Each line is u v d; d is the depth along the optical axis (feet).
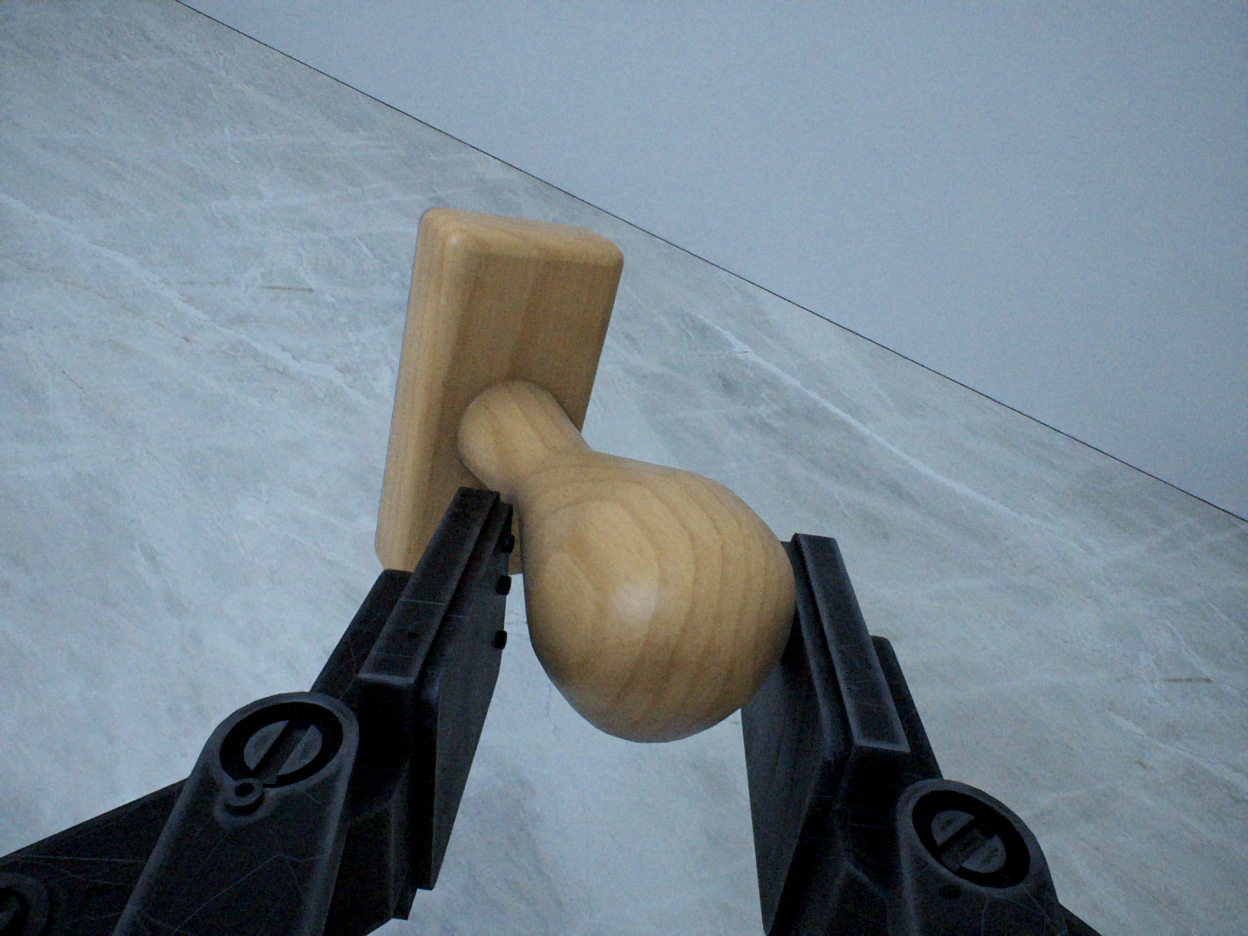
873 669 0.268
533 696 1.077
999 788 1.114
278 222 1.436
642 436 1.322
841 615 0.294
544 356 0.406
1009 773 1.127
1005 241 1.247
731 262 1.530
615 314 1.450
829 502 1.313
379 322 1.357
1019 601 1.274
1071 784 1.133
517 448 0.368
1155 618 1.297
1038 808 1.108
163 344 1.268
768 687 0.332
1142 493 1.428
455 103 1.555
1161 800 1.142
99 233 1.360
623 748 1.061
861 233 1.353
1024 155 1.139
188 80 1.587
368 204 1.493
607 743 1.061
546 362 0.408
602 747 1.057
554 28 1.334
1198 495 1.436
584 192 1.571
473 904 0.943
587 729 1.066
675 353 1.425
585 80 1.380
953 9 1.045
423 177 1.553
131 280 1.321
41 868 0.199
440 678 0.246
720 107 1.300
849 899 0.233
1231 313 1.172
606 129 1.436
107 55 1.586
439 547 0.300
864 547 1.280
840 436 1.388
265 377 1.266
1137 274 1.192
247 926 0.175
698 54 1.251
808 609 0.302
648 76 1.319
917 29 1.082
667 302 1.486
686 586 0.265
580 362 0.420
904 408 1.443
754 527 0.290
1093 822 1.110
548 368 0.411
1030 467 1.419
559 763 1.038
